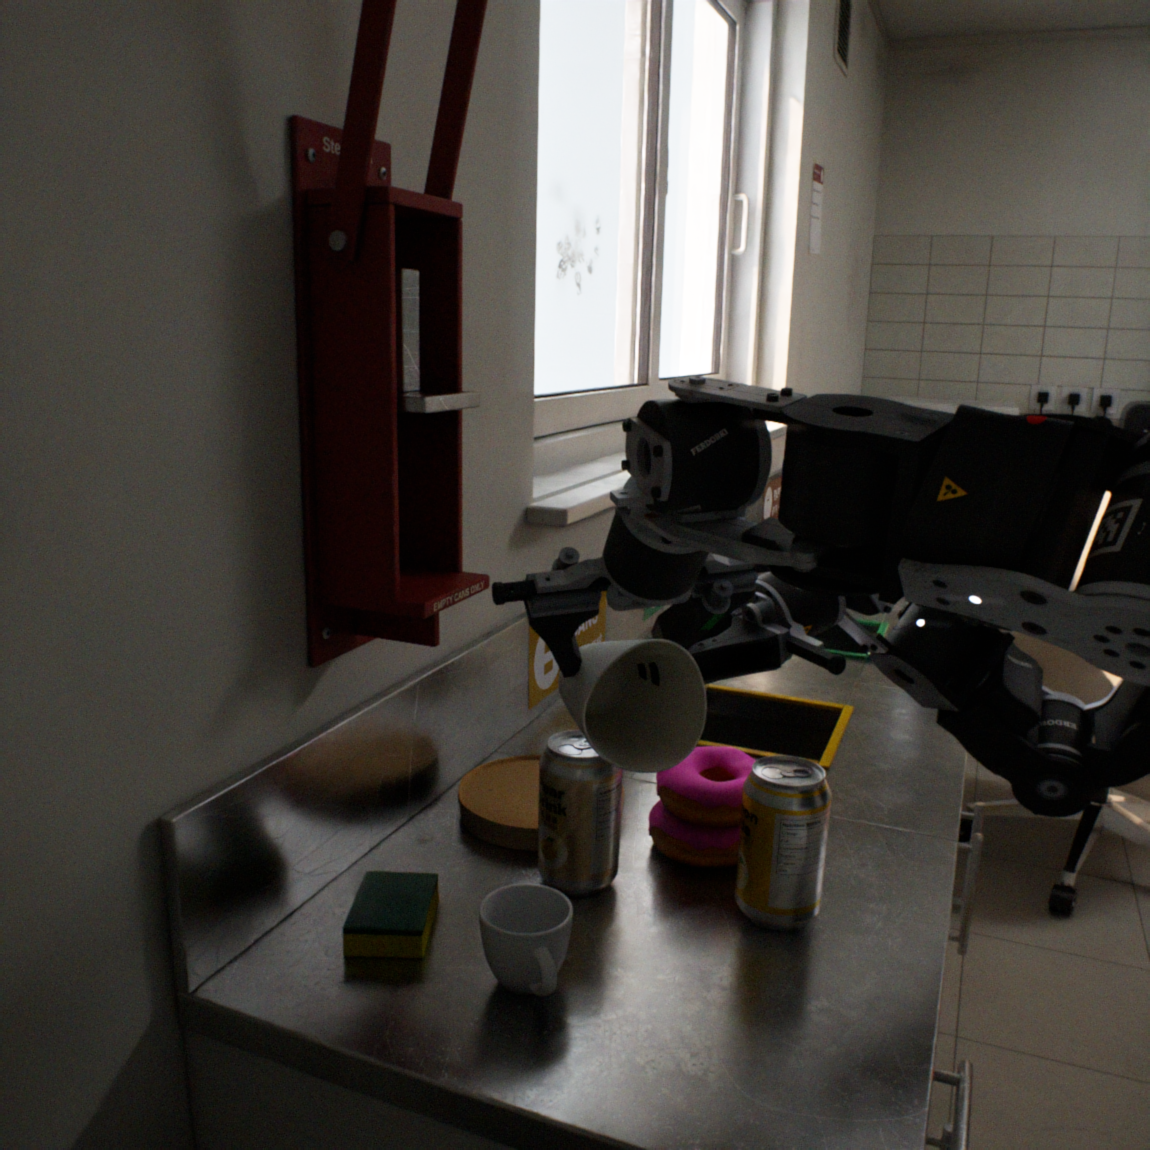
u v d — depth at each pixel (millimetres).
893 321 3602
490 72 933
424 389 796
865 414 450
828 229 2694
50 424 539
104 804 603
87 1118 614
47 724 559
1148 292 3273
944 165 3432
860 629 748
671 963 718
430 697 931
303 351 720
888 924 771
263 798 720
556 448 1349
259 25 648
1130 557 365
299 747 754
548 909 710
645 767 623
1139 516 372
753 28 2191
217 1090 683
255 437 694
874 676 1341
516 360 1053
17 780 544
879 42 3218
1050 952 2251
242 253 660
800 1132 564
